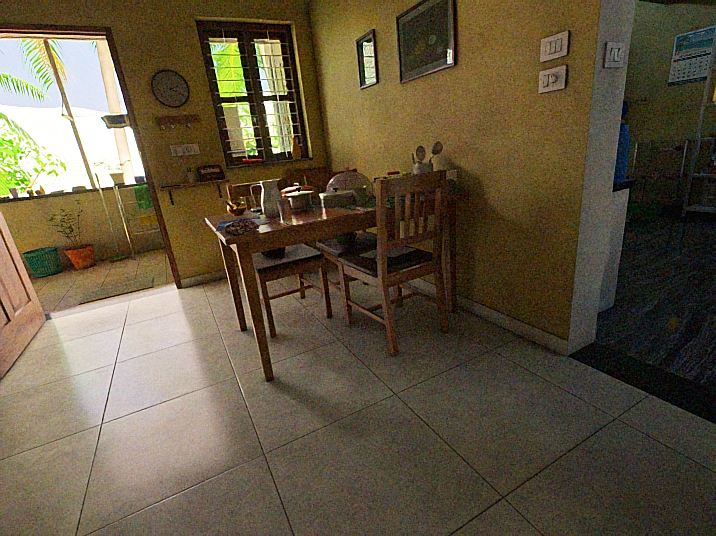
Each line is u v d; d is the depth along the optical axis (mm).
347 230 1821
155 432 1548
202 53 3067
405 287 2347
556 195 1614
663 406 1393
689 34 3685
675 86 3884
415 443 1347
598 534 985
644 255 2926
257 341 1734
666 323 1943
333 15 2928
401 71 2337
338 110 3238
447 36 1936
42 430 1637
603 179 1555
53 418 1711
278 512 1142
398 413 1506
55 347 2436
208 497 1220
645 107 4159
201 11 2917
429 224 2469
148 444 1485
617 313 2096
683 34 3725
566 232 1613
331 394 1668
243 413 1606
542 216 1699
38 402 1848
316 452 1355
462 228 2193
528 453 1255
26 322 2574
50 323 2856
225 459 1368
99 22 2646
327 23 3044
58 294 3558
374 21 2474
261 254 2405
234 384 1821
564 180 1565
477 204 2041
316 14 3176
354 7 2643
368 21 2533
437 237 1935
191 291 3234
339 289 2417
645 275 2557
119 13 2686
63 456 1470
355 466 1277
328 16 3002
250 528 1102
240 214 2111
